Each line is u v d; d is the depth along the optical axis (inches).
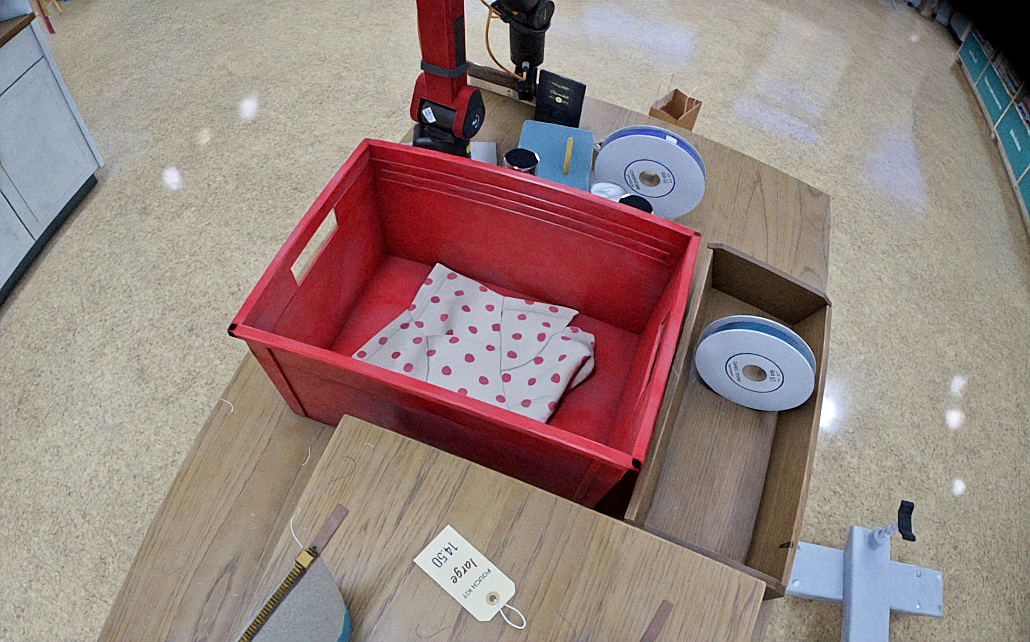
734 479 30.13
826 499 63.22
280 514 29.83
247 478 30.36
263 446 30.86
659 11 94.97
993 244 79.42
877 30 106.12
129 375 66.84
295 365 25.19
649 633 18.68
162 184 76.71
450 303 32.66
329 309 30.43
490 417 22.42
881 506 63.10
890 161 83.50
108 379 66.73
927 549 61.61
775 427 31.05
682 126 69.17
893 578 54.48
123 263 72.15
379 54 86.17
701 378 31.79
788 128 83.43
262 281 24.08
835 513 62.75
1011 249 79.77
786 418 30.39
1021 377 70.18
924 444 65.71
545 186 25.92
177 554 29.18
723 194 36.86
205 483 30.26
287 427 31.17
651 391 22.75
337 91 82.58
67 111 61.49
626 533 23.32
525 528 23.34
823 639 58.65
